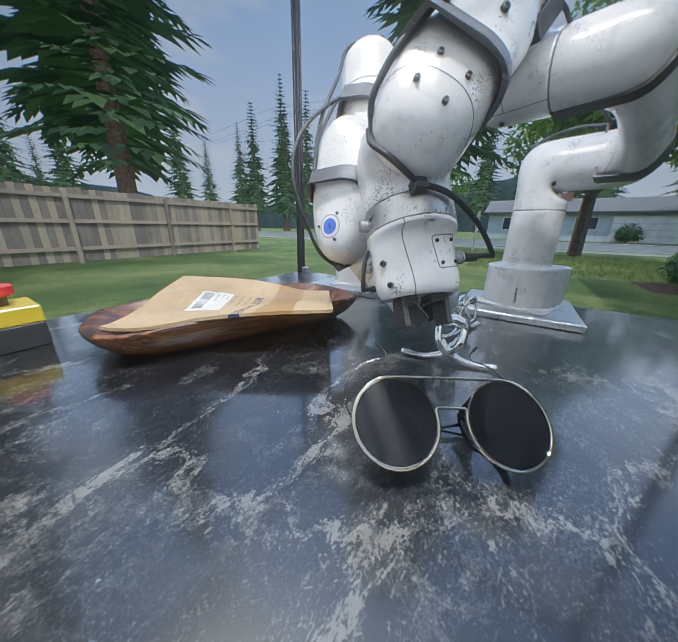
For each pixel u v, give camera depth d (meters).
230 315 0.322
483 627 0.112
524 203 0.476
